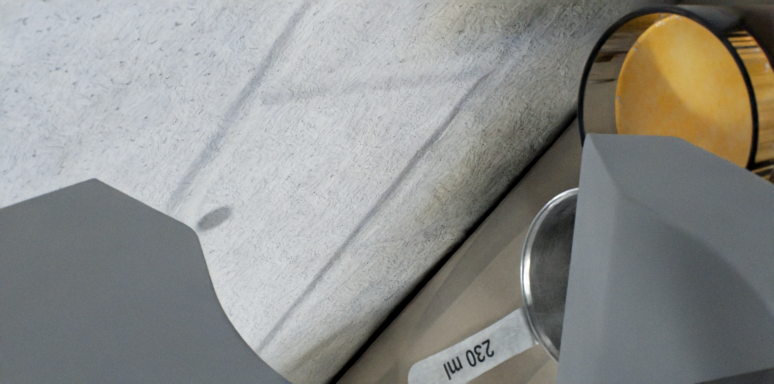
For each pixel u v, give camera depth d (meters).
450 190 0.713
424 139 0.651
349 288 0.751
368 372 0.822
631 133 0.526
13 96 0.465
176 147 0.546
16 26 0.436
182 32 0.486
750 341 0.154
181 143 0.545
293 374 0.814
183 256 0.160
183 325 0.146
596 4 0.628
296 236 0.666
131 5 0.459
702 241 0.163
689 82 0.506
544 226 0.664
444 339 0.779
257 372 0.138
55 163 0.511
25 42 0.445
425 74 0.601
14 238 0.169
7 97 0.464
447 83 0.617
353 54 0.557
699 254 0.163
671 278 0.169
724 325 0.160
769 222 0.168
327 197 0.649
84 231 0.169
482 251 0.754
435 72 0.604
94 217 0.173
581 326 0.201
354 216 0.680
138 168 0.544
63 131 0.497
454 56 0.601
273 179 0.608
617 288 0.180
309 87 0.560
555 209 0.657
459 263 0.765
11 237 0.170
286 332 0.756
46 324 0.148
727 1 0.637
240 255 0.652
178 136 0.540
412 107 0.619
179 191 0.575
